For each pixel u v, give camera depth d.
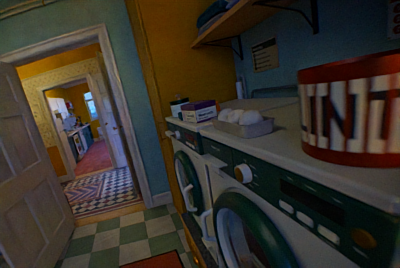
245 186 0.509
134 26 1.518
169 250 1.656
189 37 1.266
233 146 0.514
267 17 0.909
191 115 0.883
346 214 0.239
